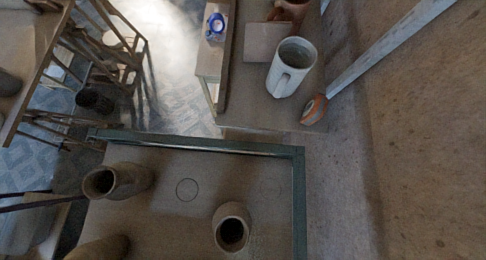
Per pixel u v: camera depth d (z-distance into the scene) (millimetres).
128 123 1728
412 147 189
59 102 1776
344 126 312
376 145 240
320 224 363
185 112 1773
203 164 408
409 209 187
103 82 1698
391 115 219
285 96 347
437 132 167
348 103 306
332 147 345
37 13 1009
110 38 1784
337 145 328
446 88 163
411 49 201
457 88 155
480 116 138
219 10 1113
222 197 388
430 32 182
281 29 290
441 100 166
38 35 978
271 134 669
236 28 402
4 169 1583
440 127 165
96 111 1627
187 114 1767
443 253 154
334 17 382
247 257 356
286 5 300
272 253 360
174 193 388
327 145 364
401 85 210
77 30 1167
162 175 399
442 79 167
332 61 378
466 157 144
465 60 151
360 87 282
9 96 868
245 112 344
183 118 1754
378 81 246
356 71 272
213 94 1569
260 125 337
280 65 267
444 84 165
